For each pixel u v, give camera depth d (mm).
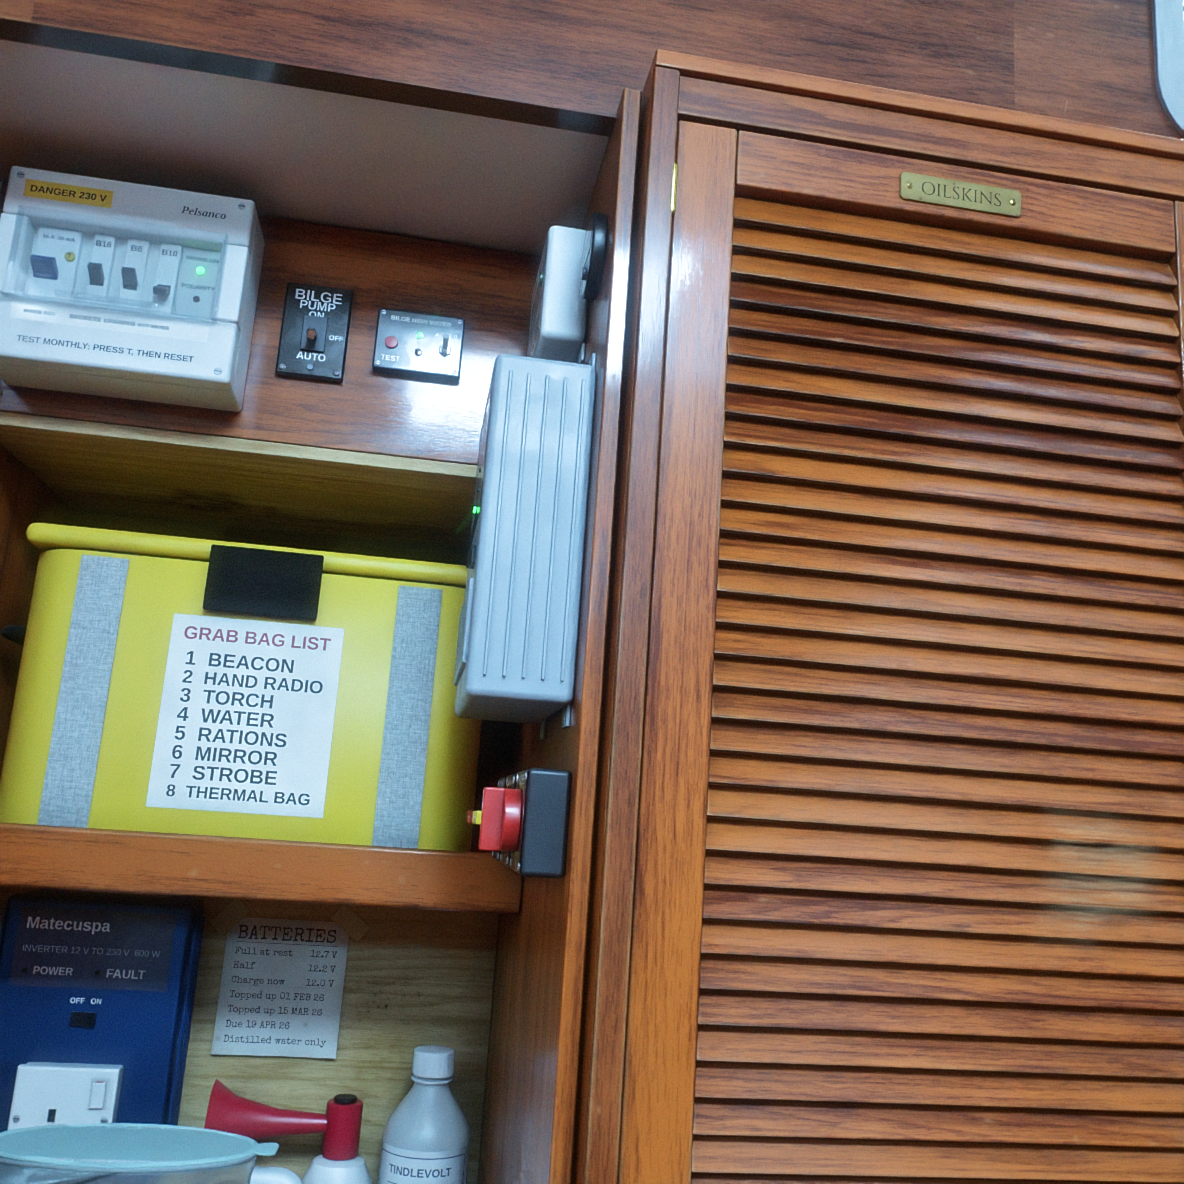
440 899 942
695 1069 673
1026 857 737
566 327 890
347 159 942
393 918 1141
